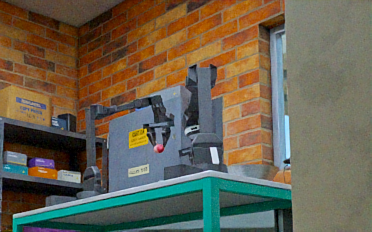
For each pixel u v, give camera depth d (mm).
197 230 2310
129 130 3243
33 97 3518
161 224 2388
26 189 3780
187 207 2130
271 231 2045
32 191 3806
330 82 999
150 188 1769
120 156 3281
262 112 2912
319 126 1006
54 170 3656
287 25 1078
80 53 4172
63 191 3898
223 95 3095
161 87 3475
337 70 992
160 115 2667
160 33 3531
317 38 1027
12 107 3410
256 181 1681
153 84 3533
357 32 972
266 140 2906
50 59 4040
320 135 1002
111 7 3936
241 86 3008
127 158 3231
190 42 3326
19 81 3863
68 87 4108
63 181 3532
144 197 1790
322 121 1002
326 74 1006
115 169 3303
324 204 984
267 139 2912
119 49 3826
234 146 3002
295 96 1049
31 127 3436
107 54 3922
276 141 2923
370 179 928
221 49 3140
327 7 1019
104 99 3897
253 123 2925
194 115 2275
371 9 958
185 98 2983
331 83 997
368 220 924
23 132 3641
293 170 1036
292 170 1037
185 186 1651
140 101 2592
